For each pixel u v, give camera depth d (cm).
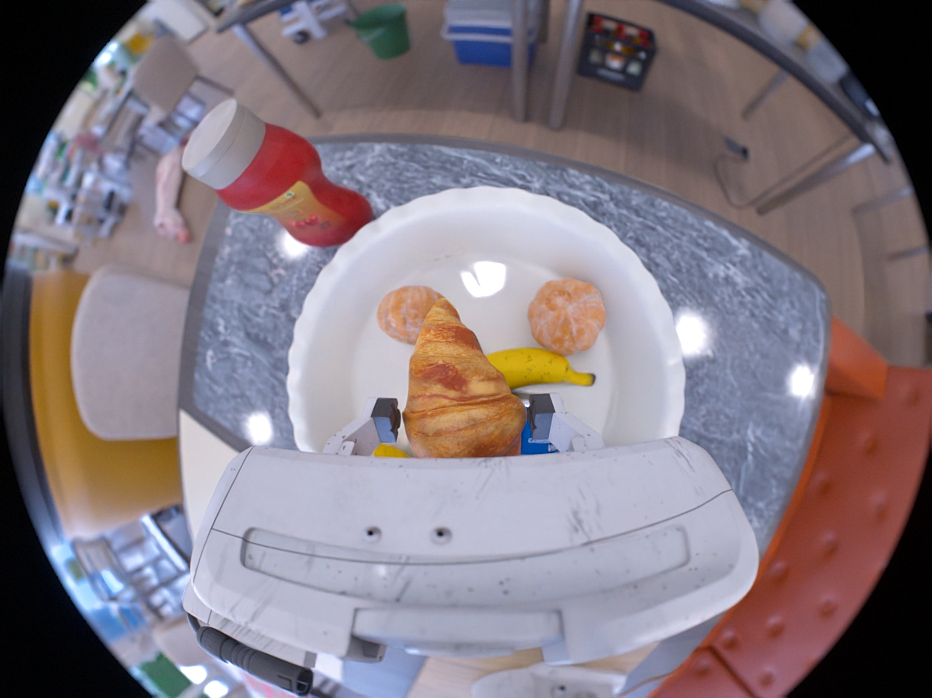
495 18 72.0
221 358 30.2
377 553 7.3
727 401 23.1
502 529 7.8
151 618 92.7
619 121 95.1
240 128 10.6
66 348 28.3
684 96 90.1
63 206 71.2
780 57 20.4
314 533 7.5
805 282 21.3
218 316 30.4
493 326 25.5
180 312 53.7
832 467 37.7
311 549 7.2
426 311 20.4
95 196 117.2
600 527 7.5
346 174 28.2
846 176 70.3
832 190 75.0
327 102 112.2
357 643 6.1
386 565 7.0
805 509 41.7
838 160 33.2
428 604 6.0
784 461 21.5
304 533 7.4
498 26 76.2
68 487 21.9
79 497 24.7
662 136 92.7
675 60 89.5
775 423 22.0
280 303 28.9
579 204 25.2
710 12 22.3
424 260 25.3
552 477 9.3
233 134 10.4
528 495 8.8
